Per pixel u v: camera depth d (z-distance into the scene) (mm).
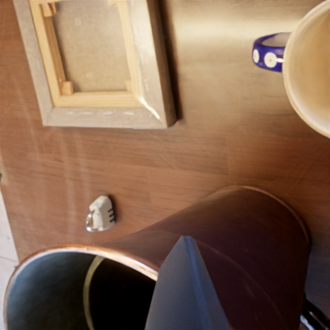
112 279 438
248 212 415
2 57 575
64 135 573
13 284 360
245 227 390
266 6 408
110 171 559
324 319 426
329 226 454
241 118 456
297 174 450
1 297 2171
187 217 394
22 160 624
